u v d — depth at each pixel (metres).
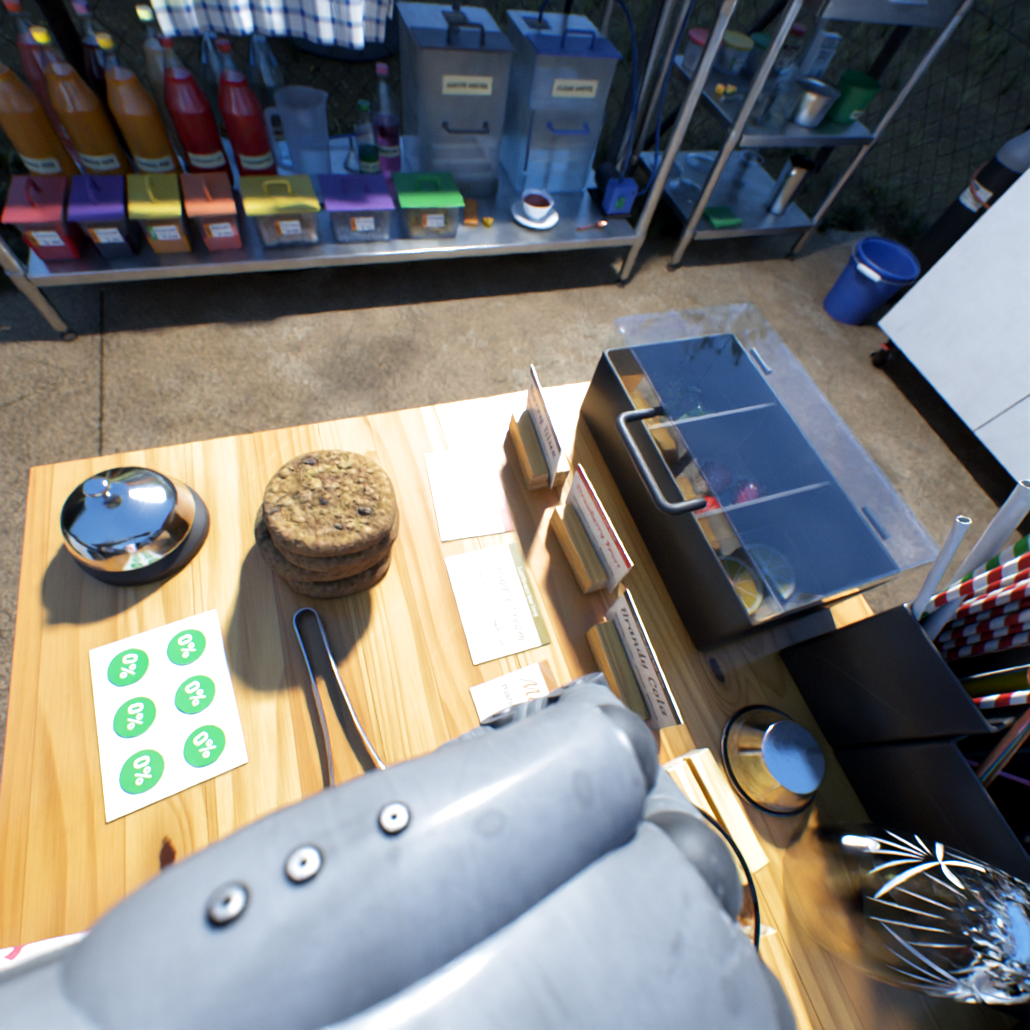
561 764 0.062
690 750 0.349
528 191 1.546
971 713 0.267
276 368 1.400
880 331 1.926
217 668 0.326
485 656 0.357
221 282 1.522
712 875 0.067
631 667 0.346
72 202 1.154
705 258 1.979
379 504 0.326
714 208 1.833
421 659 0.350
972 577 0.270
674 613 0.396
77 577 0.341
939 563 0.265
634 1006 0.051
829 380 1.742
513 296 1.697
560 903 0.055
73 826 0.279
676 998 0.053
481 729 0.114
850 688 0.336
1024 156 1.563
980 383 1.476
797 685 0.381
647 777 0.069
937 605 0.284
